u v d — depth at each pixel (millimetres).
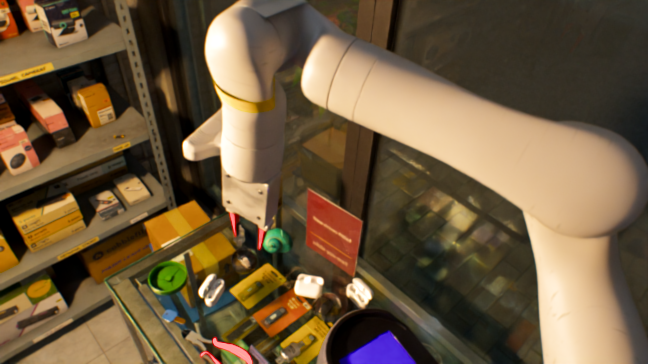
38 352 1896
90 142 1612
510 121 362
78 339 1945
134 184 1937
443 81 387
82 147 1590
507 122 362
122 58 1925
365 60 394
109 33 1461
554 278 437
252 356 916
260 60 405
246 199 605
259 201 594
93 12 1569
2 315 1702
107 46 1405
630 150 345
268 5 415
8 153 1421
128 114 1744
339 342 875
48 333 1849
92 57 1392
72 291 1976
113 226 1794
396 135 405
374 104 395
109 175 1963
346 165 1302
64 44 1381
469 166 379
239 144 507
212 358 911
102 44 1406
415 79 387
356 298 1008
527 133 358
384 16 964
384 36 988
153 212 1892
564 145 350
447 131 377
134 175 1978
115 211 1824
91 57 1390
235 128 492
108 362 1879
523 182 364
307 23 433
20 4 1384
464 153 376
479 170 376
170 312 992
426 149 396
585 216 355
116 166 1957
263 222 621
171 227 1594
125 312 1016
